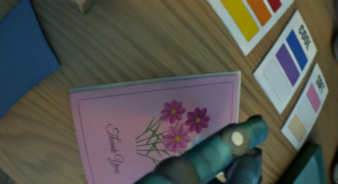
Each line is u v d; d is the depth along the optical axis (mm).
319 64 256
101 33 158
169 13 171
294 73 233
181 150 206
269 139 249
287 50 220
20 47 130
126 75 173
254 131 112
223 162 99
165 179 85
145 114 184
